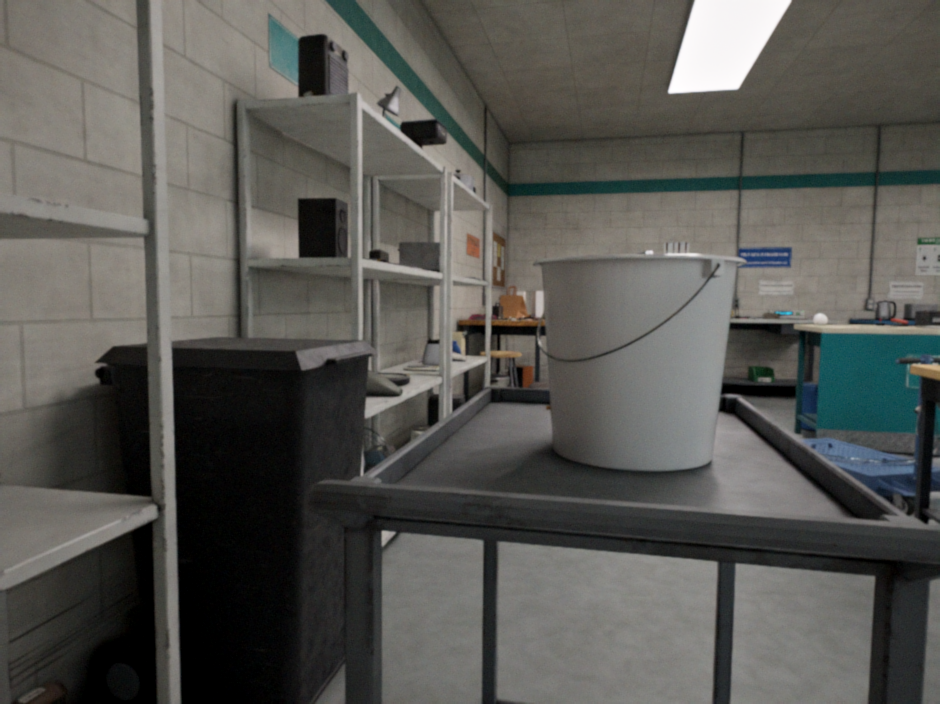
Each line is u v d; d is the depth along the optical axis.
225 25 2.150
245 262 2.233
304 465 1.487
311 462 1.520
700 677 1.794
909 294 7.235
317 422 1.534
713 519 0.438
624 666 1.844
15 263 1.413
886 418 4.494
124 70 1.713
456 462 0.815
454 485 0.713
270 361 1.435
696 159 7.616
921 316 4.787
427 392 4.700
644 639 1.993
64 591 1.565
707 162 7.592
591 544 0.560
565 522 0.458
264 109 2.197
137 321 1.782
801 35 4.813
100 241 1.646
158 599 1.243
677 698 1.698
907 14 4.460
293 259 2.199
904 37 4.840
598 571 2.494
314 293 2.849
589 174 7.896
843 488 0.652
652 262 0.738
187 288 1.989
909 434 4.467
